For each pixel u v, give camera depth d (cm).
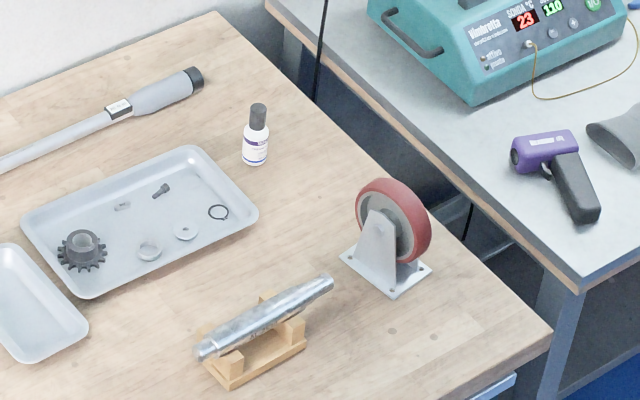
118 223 244.5
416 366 230.8
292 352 229.8
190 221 245.2
